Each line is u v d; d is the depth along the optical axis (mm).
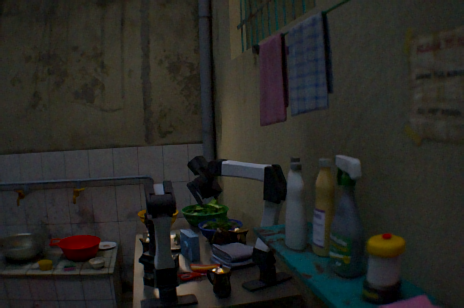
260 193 1828
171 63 2925
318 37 787
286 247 1021
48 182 2764
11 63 2641
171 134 2981
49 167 2796
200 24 2790
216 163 1434
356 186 957
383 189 833
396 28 727
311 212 1251
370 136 879
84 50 2767
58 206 2839
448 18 564
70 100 2784
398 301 644
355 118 944
